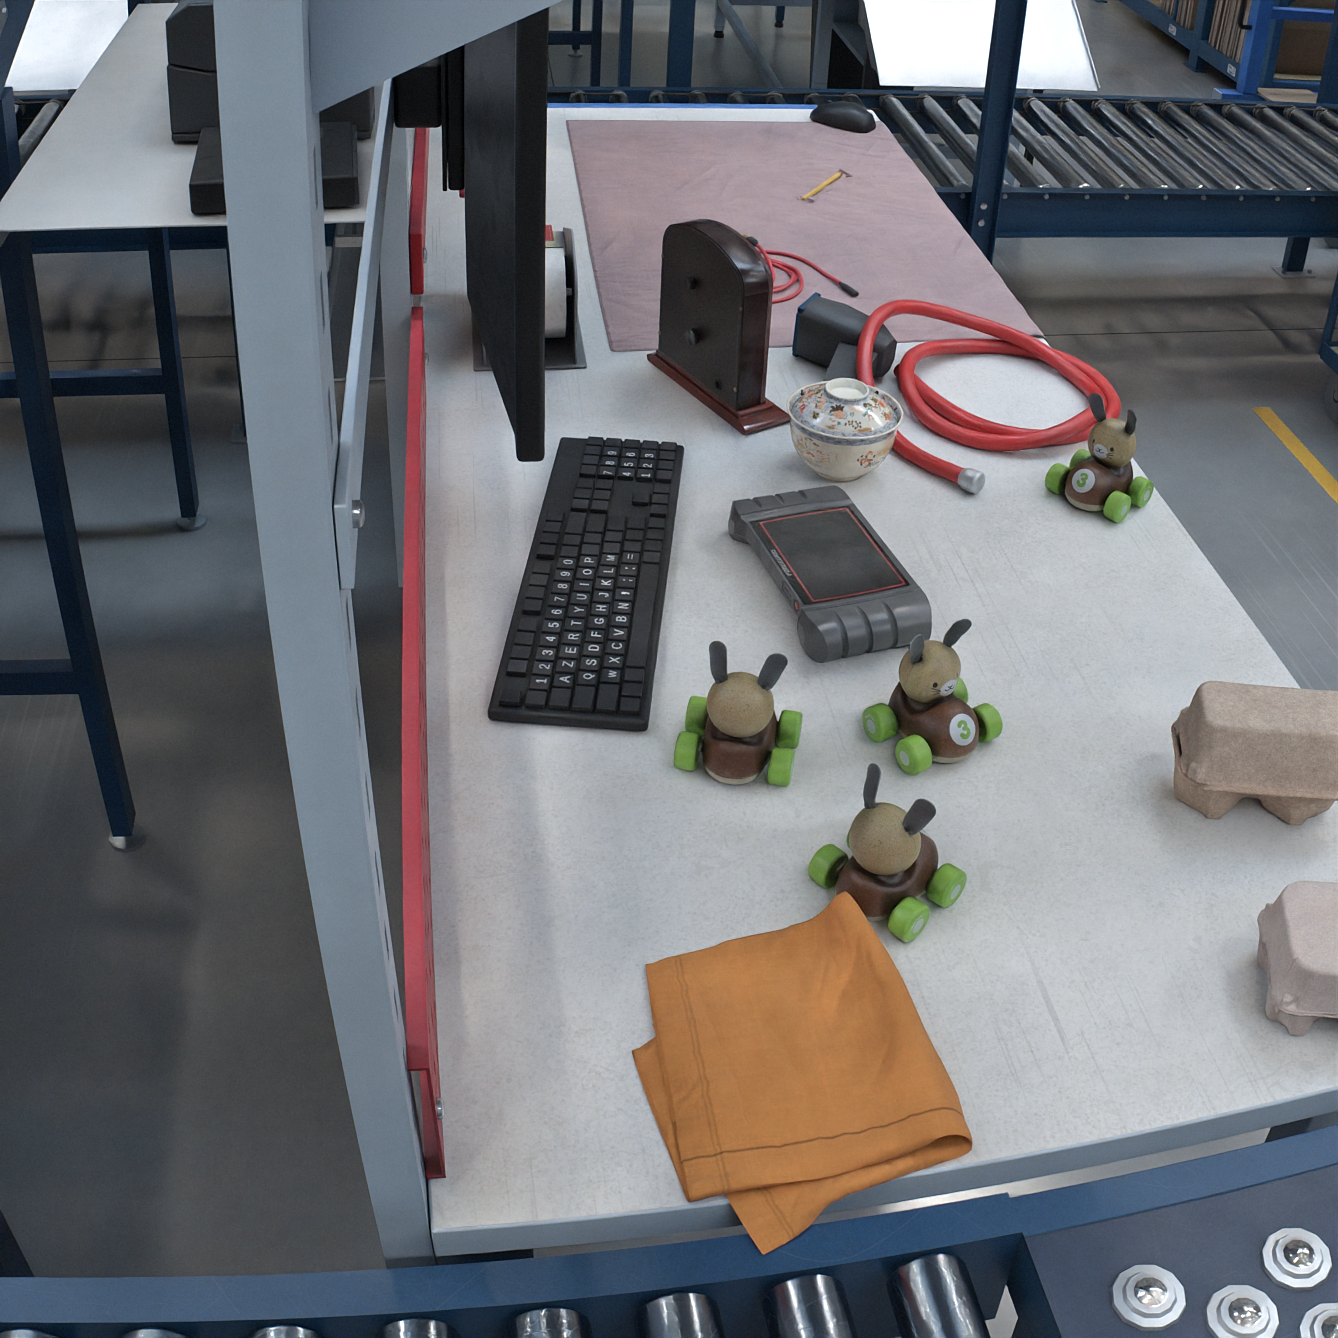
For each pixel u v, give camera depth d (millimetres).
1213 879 1126
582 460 1547
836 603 1341
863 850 1037
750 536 1438
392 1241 805
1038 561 1497
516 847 1091
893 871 1040
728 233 1646
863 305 1981
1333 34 4300
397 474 1666
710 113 2614
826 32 4530
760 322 1634
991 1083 943
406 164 1521
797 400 1596
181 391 2786
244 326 541
